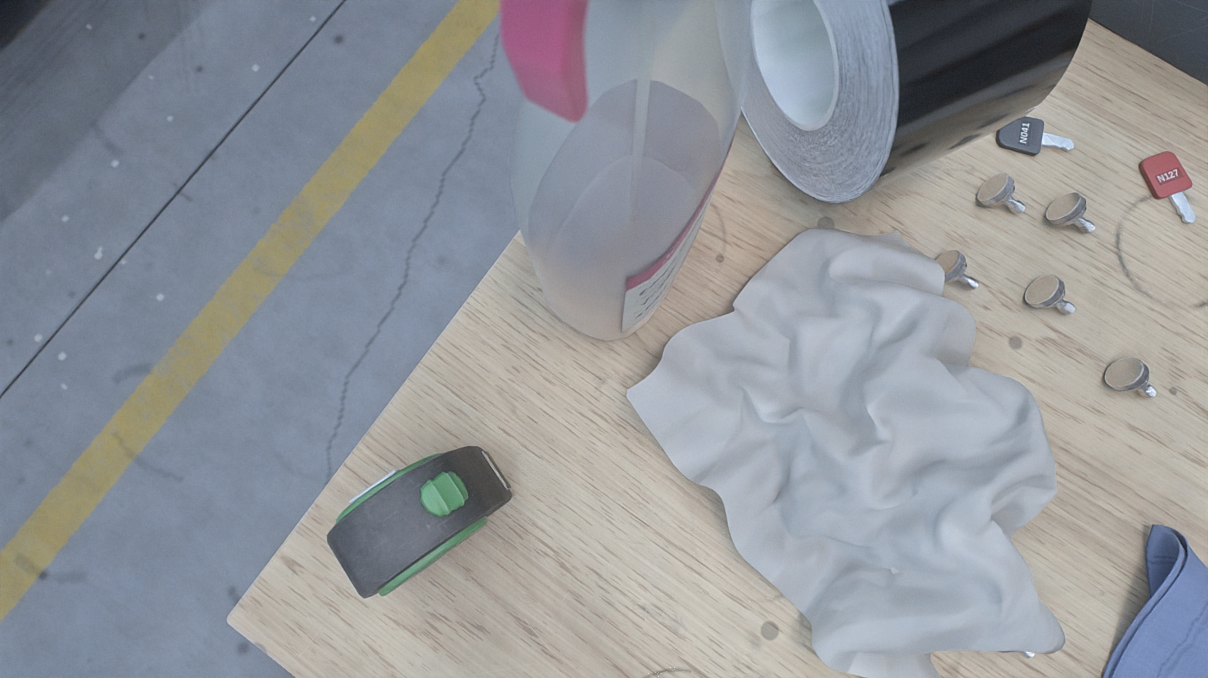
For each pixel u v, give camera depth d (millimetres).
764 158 342
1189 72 350
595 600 300
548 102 125
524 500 308
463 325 324
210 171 1299
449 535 244
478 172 1301
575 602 300
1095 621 300
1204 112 348
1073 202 322
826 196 301
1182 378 321
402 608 299
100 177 1295
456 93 1333
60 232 1273
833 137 273
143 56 1345
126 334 1236
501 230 1279
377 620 298
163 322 1241
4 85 1331
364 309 1248
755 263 331
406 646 296
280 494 1183
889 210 337
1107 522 308
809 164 303
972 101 239
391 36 1357
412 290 1255
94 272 1258
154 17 1362
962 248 333
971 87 233
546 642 297
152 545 1165
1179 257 333
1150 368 322
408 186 1295
